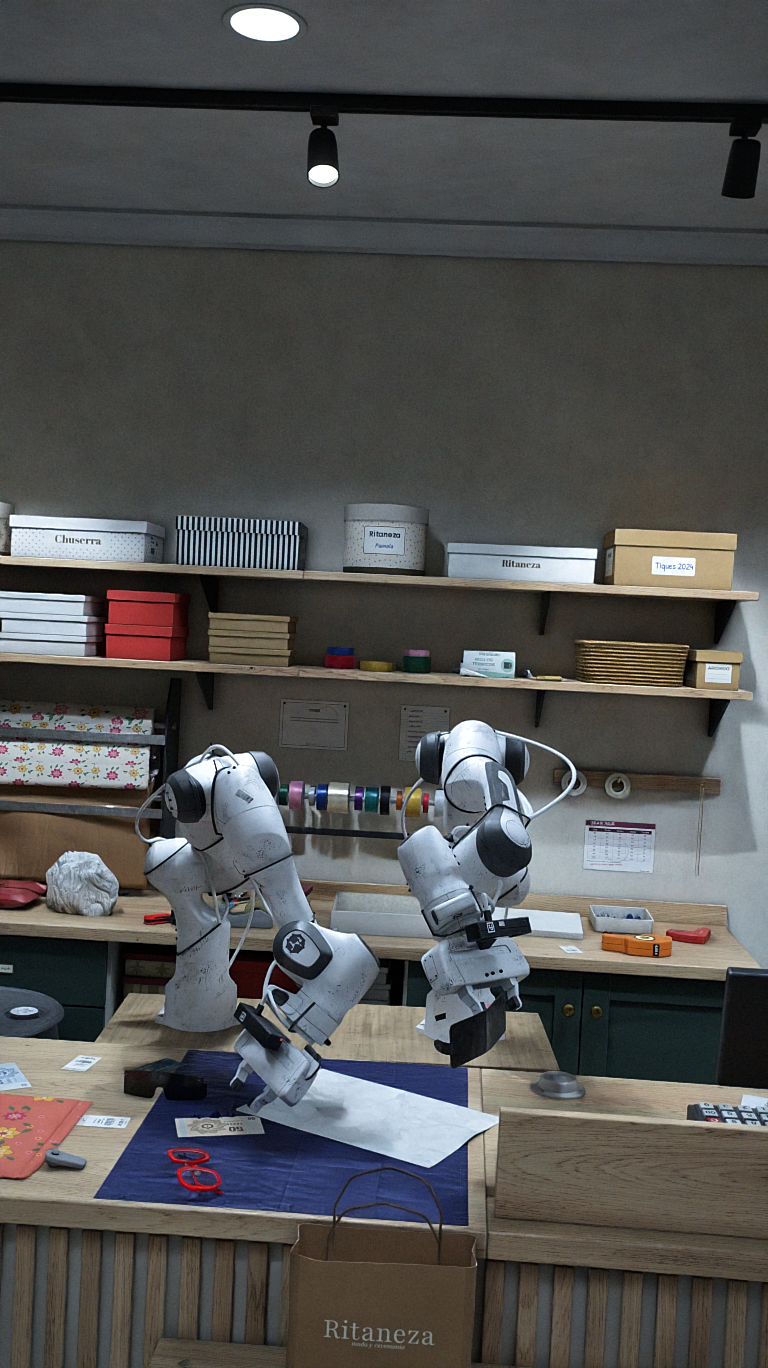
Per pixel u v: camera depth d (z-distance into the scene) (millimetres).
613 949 3566
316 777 4029
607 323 3910
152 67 2889
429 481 3964
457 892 2083
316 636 4008
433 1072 2472
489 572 3718
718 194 3523
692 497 3921
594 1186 1868
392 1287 1734
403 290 3940
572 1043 3511
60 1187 1911
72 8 2629
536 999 3519
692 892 3979
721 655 3693
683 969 3463
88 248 3989
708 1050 3498
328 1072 2435
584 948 3589
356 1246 1839
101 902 3685
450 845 2196
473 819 2637
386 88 2934
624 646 3711
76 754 3894
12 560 3777
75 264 3994
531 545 3956
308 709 4018
